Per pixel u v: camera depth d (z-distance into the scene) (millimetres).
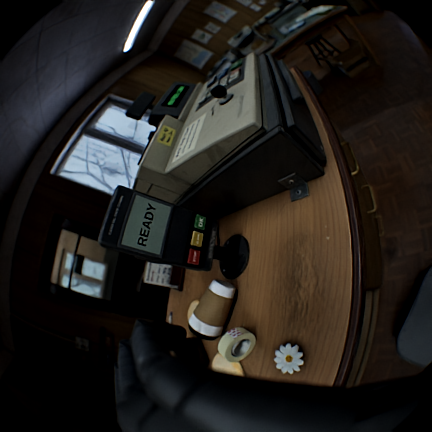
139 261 1843
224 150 220
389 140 705
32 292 951
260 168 228
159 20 1656
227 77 284
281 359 160
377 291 576
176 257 216
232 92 243
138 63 2326
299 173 221
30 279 978
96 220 1643
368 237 348
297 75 319
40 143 1199
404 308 440
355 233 157
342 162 191
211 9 1540
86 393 742
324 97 1299
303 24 618
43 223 1225
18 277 863
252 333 228
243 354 203
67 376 797
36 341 743
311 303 174
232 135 193
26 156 995
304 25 625
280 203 274
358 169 279
